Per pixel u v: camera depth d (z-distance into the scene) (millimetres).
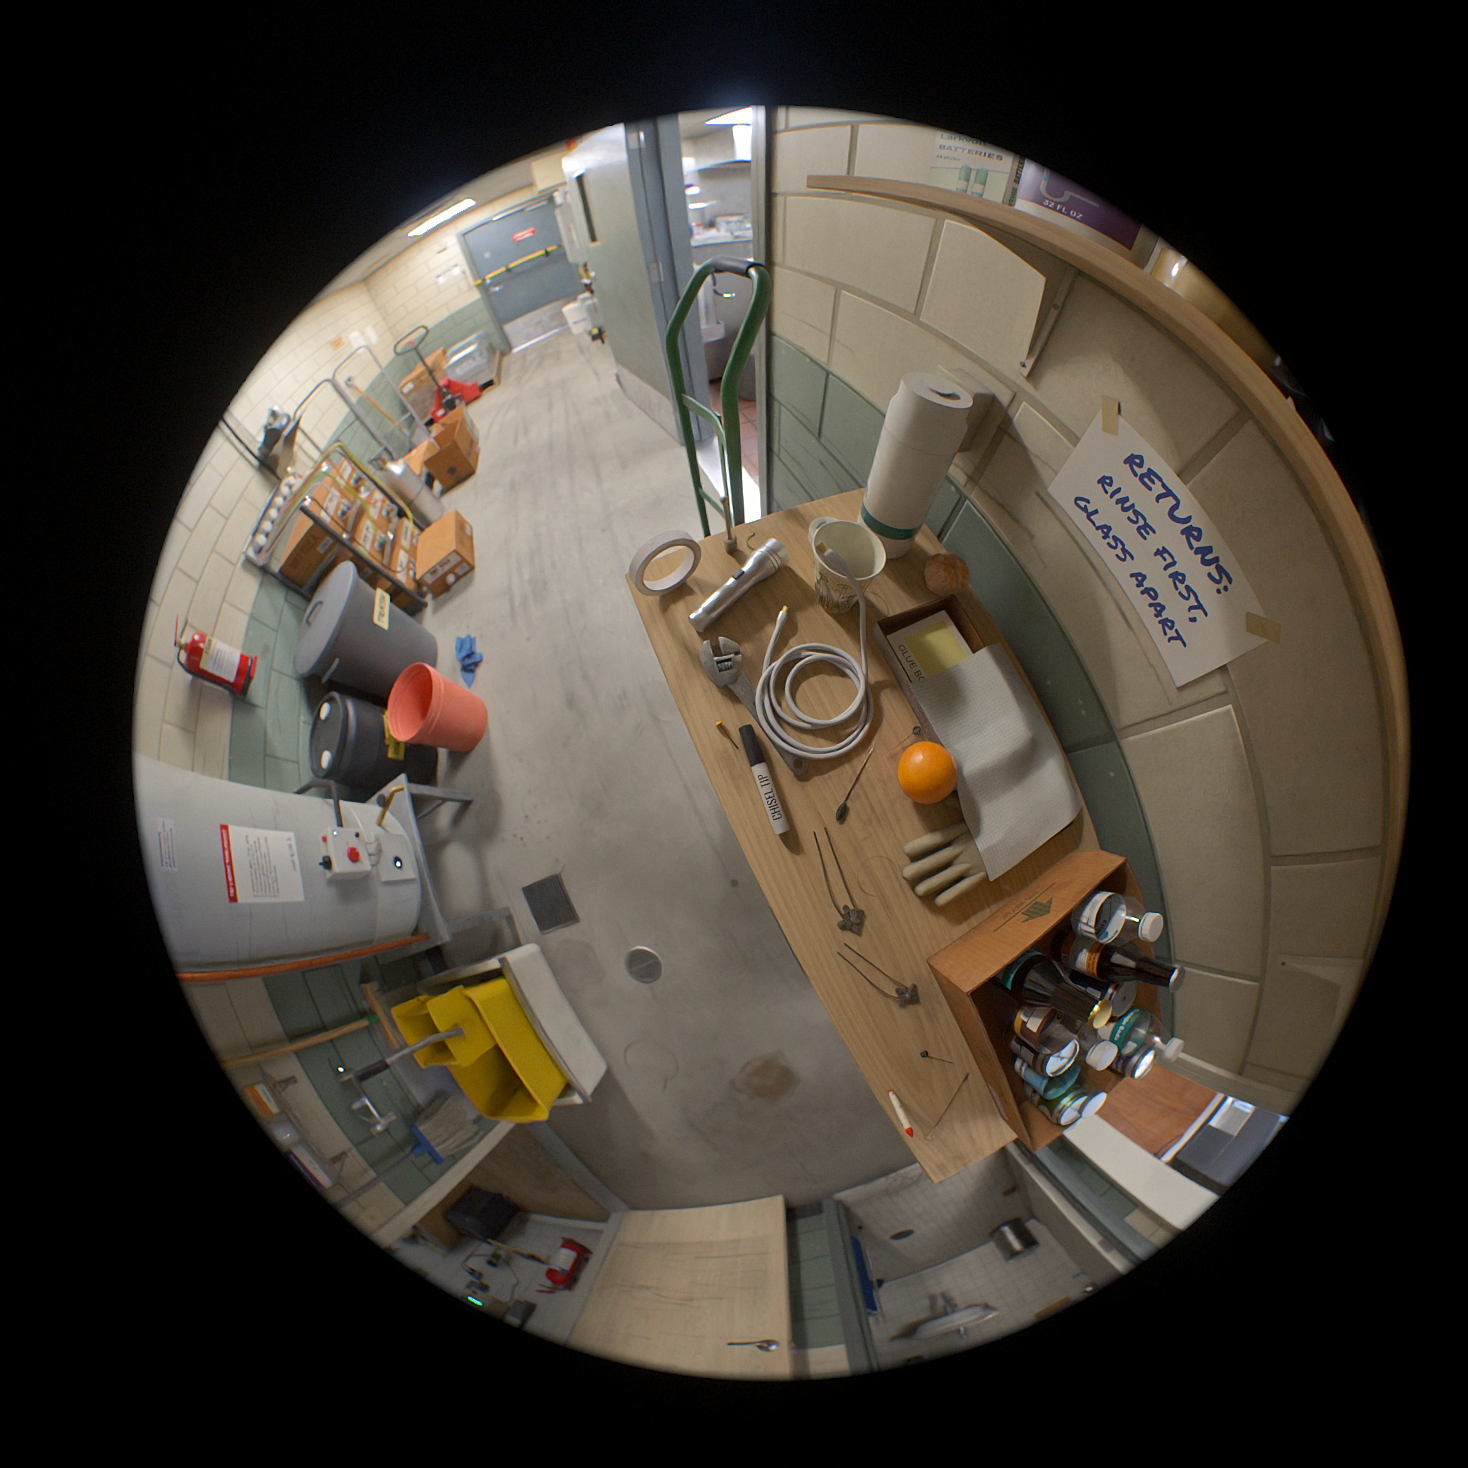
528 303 1743
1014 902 439
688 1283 403
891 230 170
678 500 1627
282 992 308
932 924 451
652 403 1588
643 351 1203
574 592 1533
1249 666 169
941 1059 407
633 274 707
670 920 1290
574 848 1333
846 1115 1121
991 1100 387
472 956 1229
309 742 813
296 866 412
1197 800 277
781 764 489
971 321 235
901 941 447
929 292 239
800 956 445
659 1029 1204
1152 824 362
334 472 720
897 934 449
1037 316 155
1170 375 91
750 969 1259
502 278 1197
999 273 144
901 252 201
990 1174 972
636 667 1464
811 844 471
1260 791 179
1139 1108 592
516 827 1343
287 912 339
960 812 478
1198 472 136
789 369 626
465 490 1719
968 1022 357
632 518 1609
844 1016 428
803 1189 1014
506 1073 963
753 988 1244
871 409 516
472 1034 752
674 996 1233
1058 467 294
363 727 942
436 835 1326
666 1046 1189
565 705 1435
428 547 1397
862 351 426
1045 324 162
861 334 396
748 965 1262
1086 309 109
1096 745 440
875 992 434
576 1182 965
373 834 738
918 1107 392
